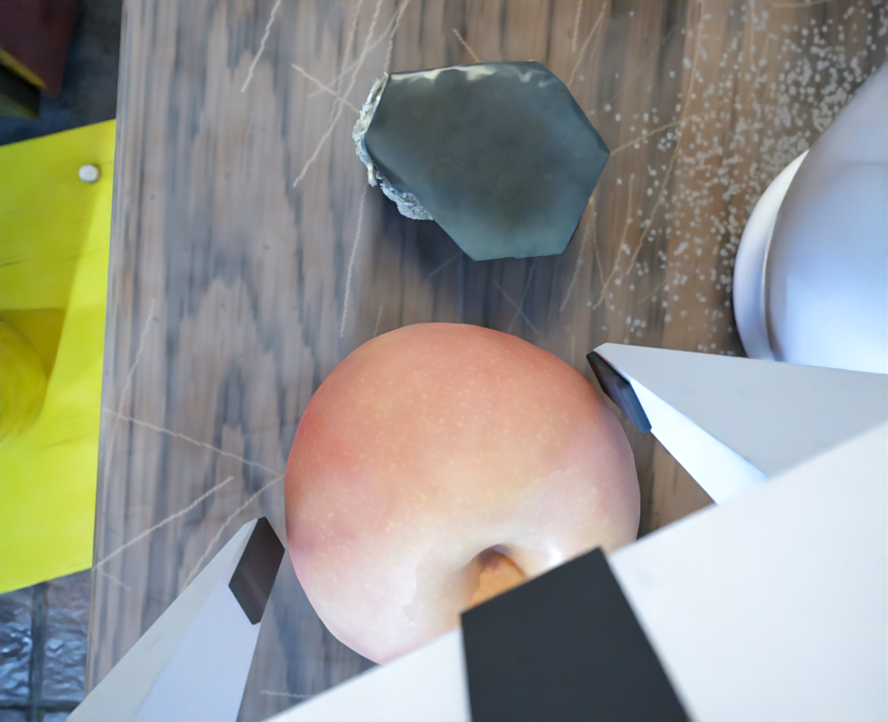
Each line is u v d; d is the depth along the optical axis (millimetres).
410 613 164
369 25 221
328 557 169
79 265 942
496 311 233
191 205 219
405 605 162
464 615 60
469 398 162
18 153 922
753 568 50
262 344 225
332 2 220
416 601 162
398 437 161
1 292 933
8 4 714
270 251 223
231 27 217
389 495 158
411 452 158
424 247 229
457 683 54
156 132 217
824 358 156
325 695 61
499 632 56
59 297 942
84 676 1001
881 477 52
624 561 58
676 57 234
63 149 928
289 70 220
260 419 227
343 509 164
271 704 235
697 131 236
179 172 218
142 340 221
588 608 53
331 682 236
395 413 163
